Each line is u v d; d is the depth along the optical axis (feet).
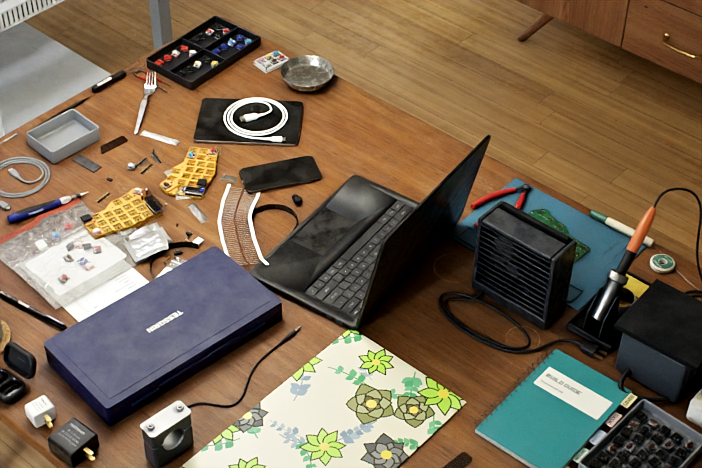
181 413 6.138
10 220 7.467
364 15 13.640
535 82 12.780
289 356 6.761
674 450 6.312
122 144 8.057
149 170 7.873
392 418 6.447
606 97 12.606
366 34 13.377
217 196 7.700
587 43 13.292
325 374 6.658
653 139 12.125
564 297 6.901
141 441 6.339
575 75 12.873
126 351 6.588
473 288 7.146
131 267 7.241
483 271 7.103
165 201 7.662
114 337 6.659
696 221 11.277
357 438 6.352
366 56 13.084
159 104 8.367
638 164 11.849
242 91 8.479
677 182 11.665
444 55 13.109
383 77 12.818
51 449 6.260
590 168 11.800
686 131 12.219
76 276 7.184
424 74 12.862
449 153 8.021
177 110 8.321
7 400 6.474
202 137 8.077
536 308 6.927
